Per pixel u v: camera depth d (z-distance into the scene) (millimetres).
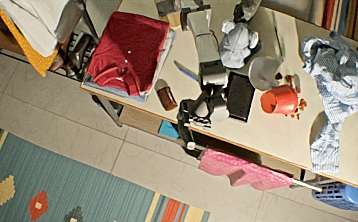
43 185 1925
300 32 1397
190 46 1374
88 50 2017
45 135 2017
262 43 1379
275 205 1899
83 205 1894
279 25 1405
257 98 1309
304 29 1401
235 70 1343
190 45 1375
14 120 2044
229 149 1833
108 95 1312
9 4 996
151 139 2013
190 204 1903
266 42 1381
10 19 1187
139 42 1289
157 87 1322
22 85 2113
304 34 1394
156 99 1307
